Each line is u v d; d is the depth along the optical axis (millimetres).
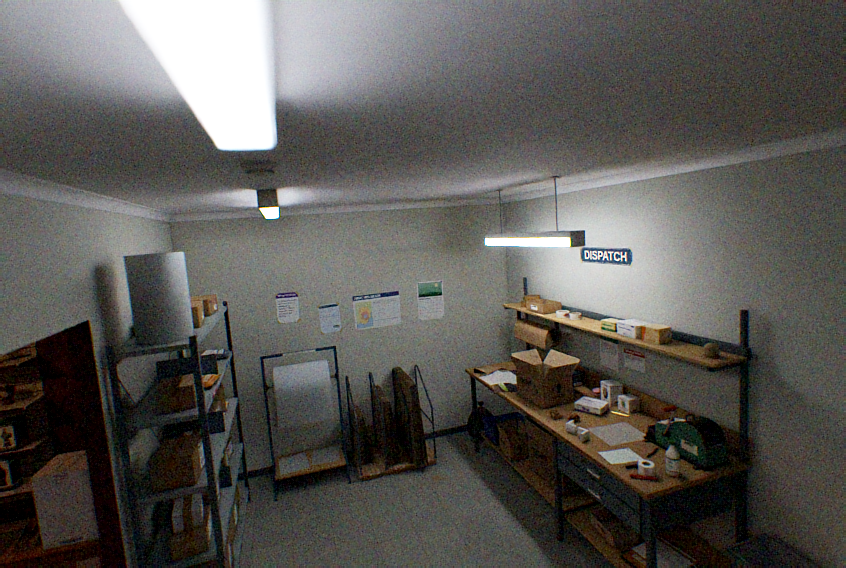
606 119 1425
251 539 3528
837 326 2100
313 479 4342
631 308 3345
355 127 1293
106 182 1963
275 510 3885
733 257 2550
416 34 711
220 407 3473
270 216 3646
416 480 4196
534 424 3691
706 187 2666
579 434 2988
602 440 2917
